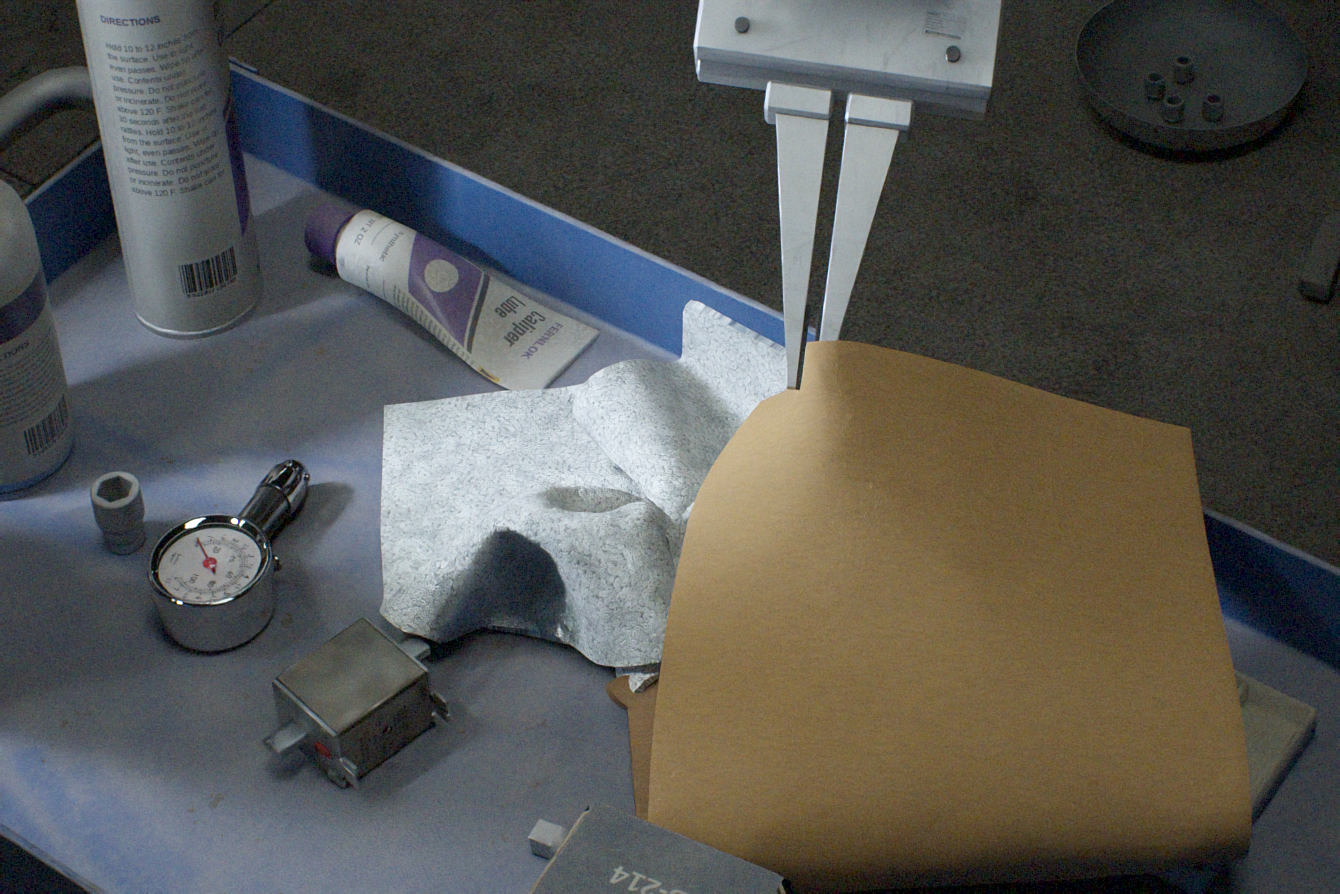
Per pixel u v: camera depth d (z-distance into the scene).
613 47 3.106
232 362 1.458
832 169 2.946
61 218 1.495
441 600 1.291
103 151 1.504
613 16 3.145
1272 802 1.232
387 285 1.461
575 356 1.447
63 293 1.501
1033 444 1.246
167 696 1.304
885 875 1.181
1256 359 2.722
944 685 1.190
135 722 1.294
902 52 1.239
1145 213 2.876
